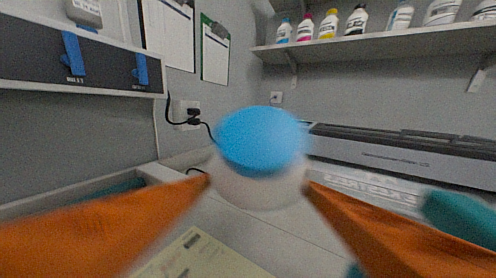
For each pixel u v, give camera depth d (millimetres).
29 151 251
